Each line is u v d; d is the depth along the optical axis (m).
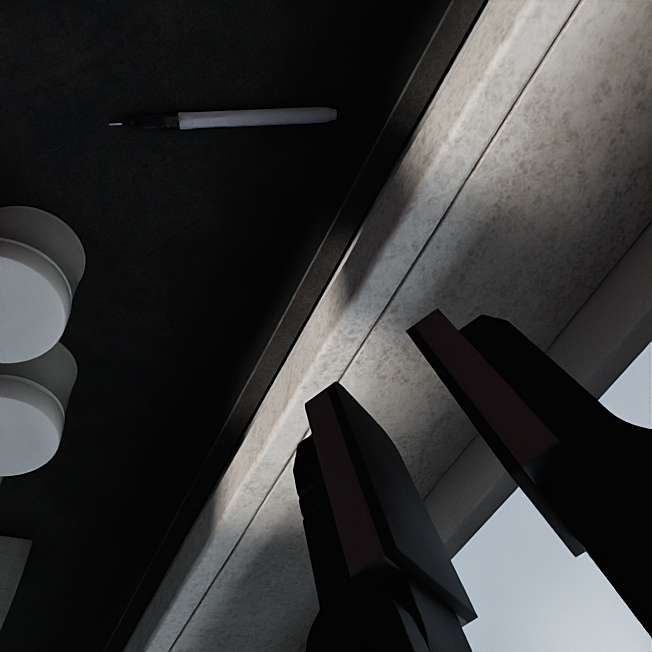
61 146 0.340
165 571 0.497
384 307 0.279
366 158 0.312
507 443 0.059
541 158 0.250
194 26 0.321
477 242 0.268
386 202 0.268
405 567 0.060
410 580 0.060
